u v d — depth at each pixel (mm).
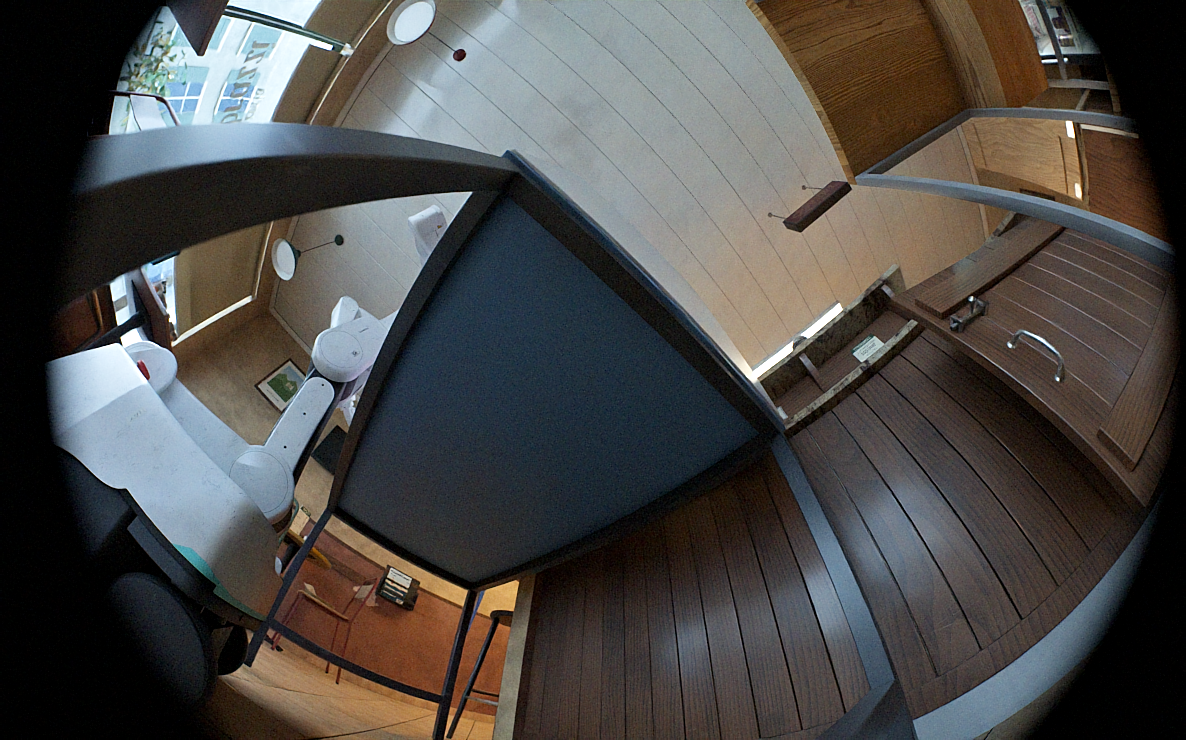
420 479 768
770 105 1558
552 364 583
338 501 884
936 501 409
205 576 112
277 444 418
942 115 427
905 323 758
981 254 440
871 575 422
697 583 709
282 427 447
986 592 210
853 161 535
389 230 1937
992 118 691
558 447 684
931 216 1783
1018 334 249
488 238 473
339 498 871
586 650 731
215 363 1421
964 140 1364
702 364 539
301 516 1353
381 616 1560
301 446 466
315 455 1920
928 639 241
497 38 1352
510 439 676
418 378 601
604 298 523
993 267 374
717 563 716
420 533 936
